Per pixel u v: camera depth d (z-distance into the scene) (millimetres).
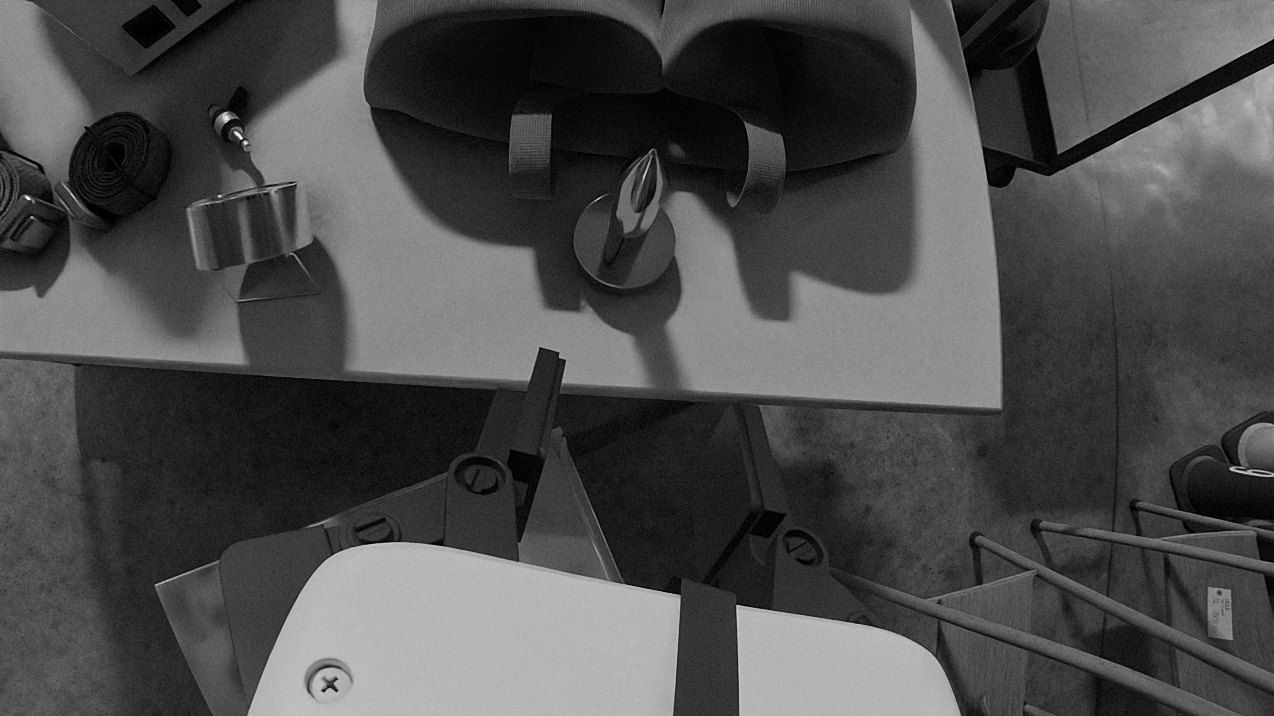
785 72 364
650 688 62
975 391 381
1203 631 987
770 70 342
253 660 68
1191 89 827
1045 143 1196
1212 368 1429
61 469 1174
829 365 374
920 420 1333
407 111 337
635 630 68
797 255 378
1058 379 1375
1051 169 1160
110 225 344
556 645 63
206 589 422
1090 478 1364
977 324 385
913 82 302
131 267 347
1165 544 972
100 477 1183
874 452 1319
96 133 325
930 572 1308
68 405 1188
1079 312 1398
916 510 1316
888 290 381
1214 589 995
